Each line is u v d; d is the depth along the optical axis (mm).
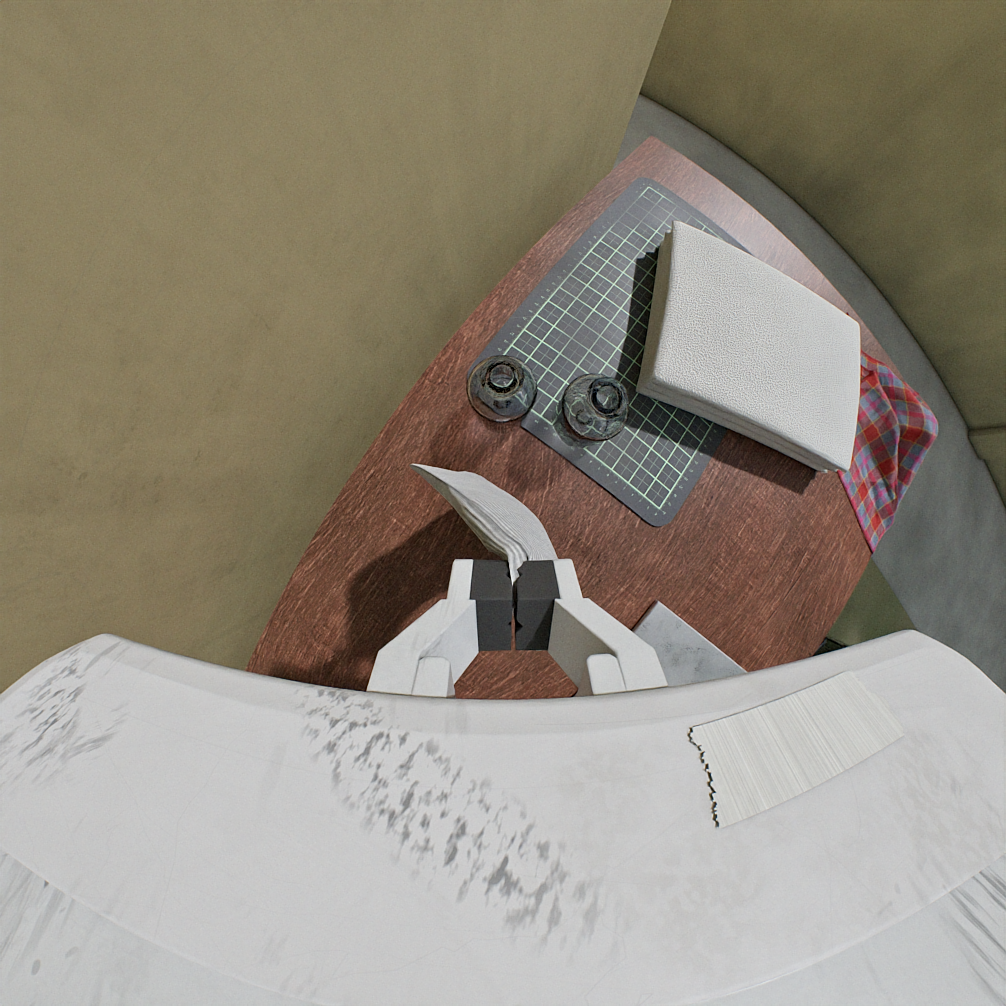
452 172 271
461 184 299
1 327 67
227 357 218
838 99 546
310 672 429
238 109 93
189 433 225
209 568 354
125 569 216
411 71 141
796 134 753
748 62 622
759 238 363
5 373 76
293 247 201
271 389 295
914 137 475
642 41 259
